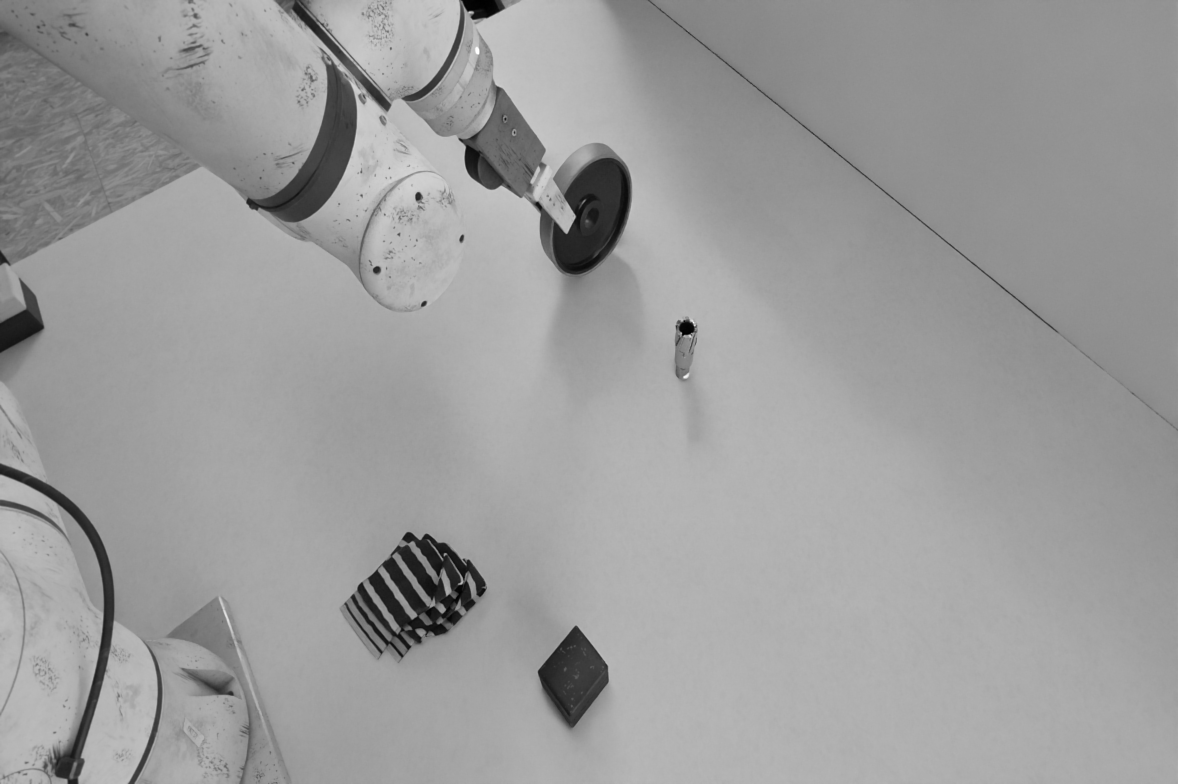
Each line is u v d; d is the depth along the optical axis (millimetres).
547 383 839
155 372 858
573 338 873
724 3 1106
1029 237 840
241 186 407
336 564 727
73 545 744
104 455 800
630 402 822
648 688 658
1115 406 806
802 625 685
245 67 357
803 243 949
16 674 404
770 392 826
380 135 455
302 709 655
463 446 796
